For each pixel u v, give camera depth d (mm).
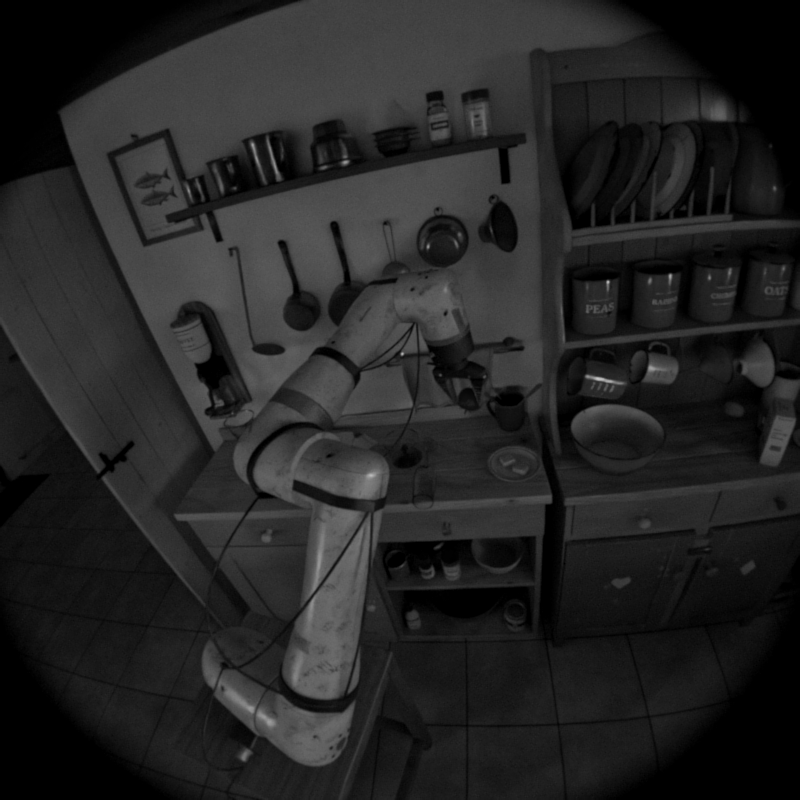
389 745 1241
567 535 1056
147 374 1306
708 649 1254
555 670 1342
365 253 1037
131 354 1246
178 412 1435
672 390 1127
